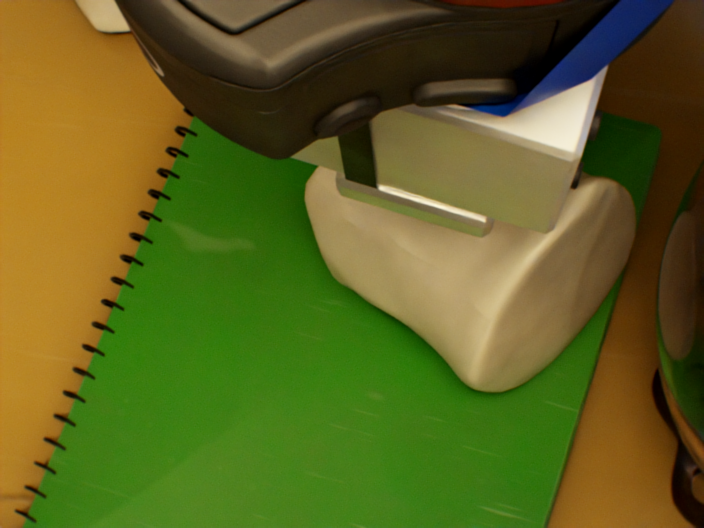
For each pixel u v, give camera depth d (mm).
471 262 536
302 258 615
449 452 583
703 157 635
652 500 584
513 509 574
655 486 586
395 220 547
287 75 281
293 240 618
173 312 610
